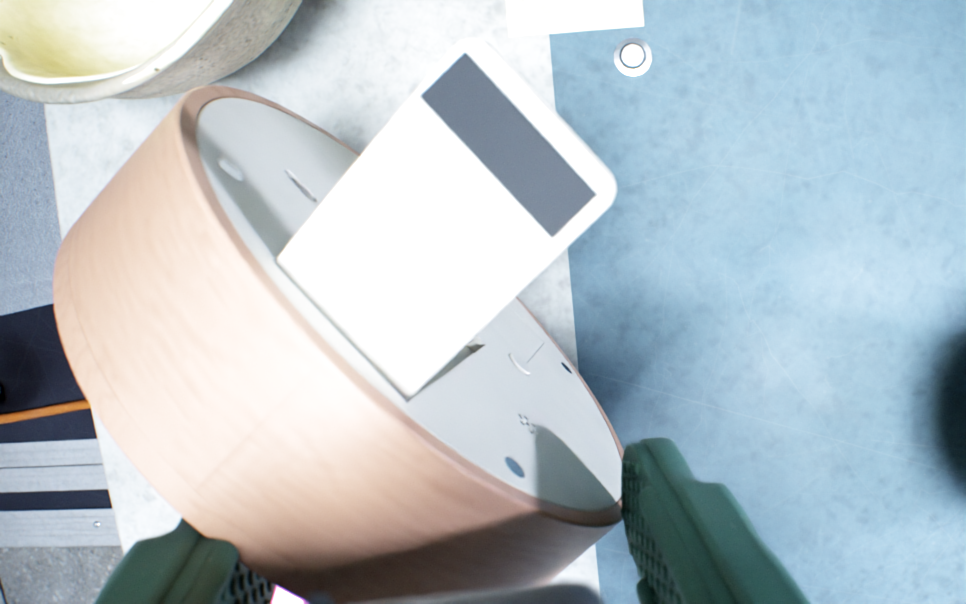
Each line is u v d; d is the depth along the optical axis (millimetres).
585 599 51
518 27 235
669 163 242
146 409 103
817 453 258
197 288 102
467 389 139
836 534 263
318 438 104
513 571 133
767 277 248
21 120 459
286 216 127
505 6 235
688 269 248
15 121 460
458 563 122
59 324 110
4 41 175
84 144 241
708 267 248
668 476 131
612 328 251
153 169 112
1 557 1229
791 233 246
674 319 251
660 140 241
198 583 95
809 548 264
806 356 253
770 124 240
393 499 110
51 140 241
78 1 204
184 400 102
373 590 117
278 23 193
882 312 250
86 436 508
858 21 235
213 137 125
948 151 242
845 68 237
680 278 248
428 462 109
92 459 510
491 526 120
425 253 106
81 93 164
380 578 116
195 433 103
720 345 252
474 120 96
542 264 103
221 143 126
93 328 106
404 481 109
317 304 112
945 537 263
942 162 242
